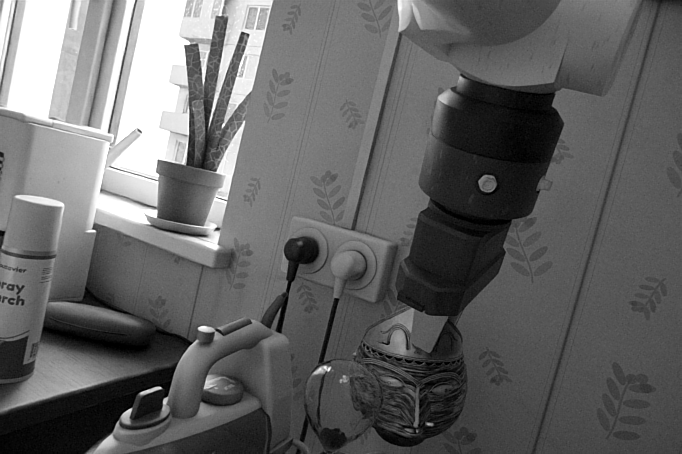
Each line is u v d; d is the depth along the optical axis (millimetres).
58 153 672
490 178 296
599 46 250
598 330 488
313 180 650
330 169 639
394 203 596
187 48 756
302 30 670
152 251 784
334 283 592
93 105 1061
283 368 485
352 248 579
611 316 484
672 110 468
